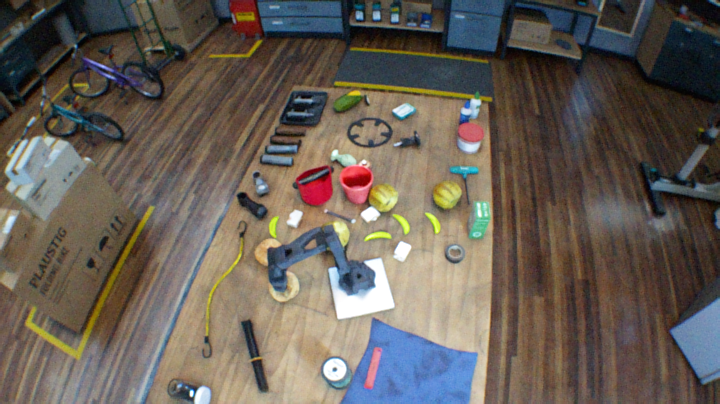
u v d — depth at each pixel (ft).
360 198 3.930
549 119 8.997
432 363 2.930
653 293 5.769
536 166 7.978
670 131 8.659
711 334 4.163
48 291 5.055
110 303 6.255
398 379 2.863
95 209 6.231
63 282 5.438
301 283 3.475
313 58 11.244
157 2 10.759
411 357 2.977
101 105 10.722
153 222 7.493
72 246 5.669
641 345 5.179
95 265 6.310
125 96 10.336
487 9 9.631
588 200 7.294
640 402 4.531
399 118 4.866
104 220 6.512
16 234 4.494
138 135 9.454
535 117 9.055
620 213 7.016
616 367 5.026
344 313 3.220
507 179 7.777
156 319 6.072
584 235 6.755
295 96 5.205
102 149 9.222
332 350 3.053
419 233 3.766
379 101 5.160
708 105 9.571
